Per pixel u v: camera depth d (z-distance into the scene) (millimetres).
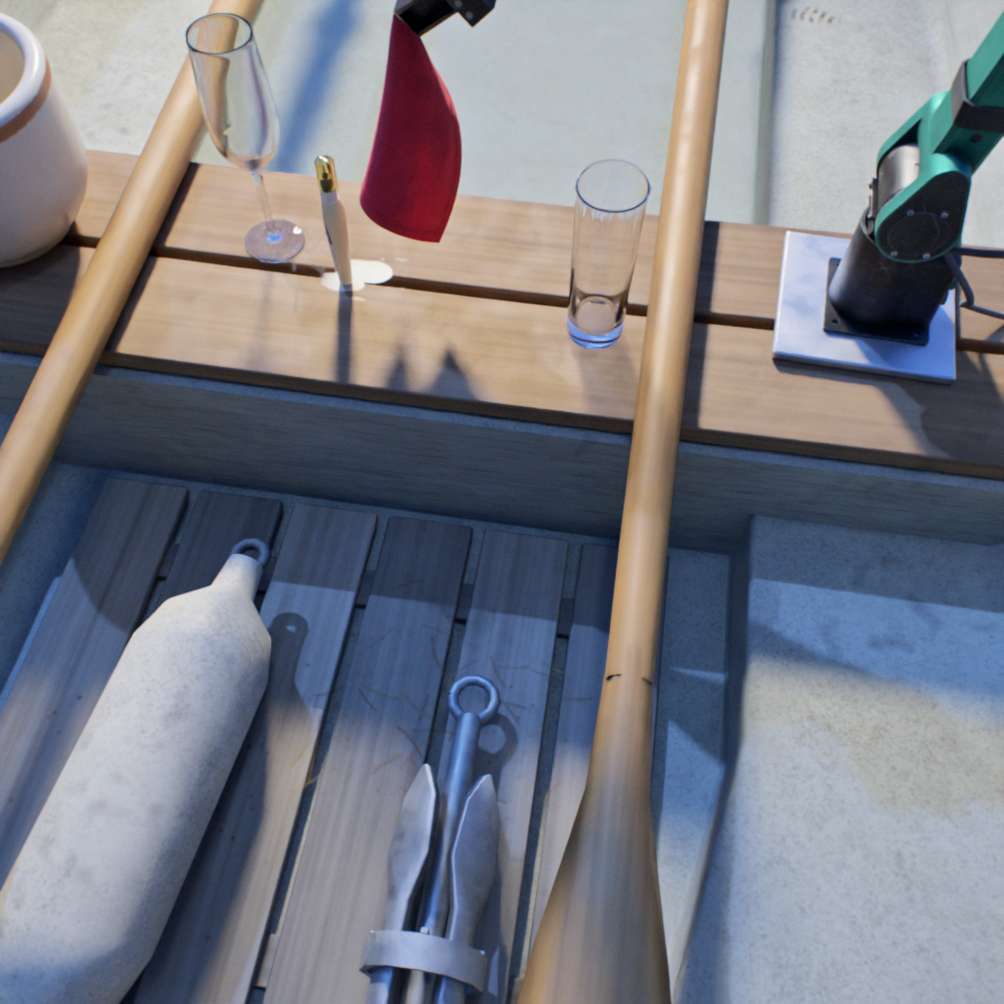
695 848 860
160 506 1014
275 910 836
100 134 1212
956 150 734
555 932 622
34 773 875
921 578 898
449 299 929
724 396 867
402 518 1004
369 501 1032
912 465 845
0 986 696
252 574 894
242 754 881
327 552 985
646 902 629
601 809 653
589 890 629
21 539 1019
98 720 785
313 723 895
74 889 712
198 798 780
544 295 933
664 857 856
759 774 808
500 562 977
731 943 744
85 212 988
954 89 730
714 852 781
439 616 947
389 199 837
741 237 965
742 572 935
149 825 745
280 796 862
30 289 936
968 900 759
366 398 890
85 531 999
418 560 979
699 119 989
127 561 981
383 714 898
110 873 723
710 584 990
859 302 870
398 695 907
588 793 667
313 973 792
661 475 781
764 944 744
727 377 878
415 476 973
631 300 926
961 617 878
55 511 1040
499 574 970
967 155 736
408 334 907
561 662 948
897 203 764
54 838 733
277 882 828
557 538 1018
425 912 763
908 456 837
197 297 931
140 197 941
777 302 918
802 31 1304
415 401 881
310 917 813
